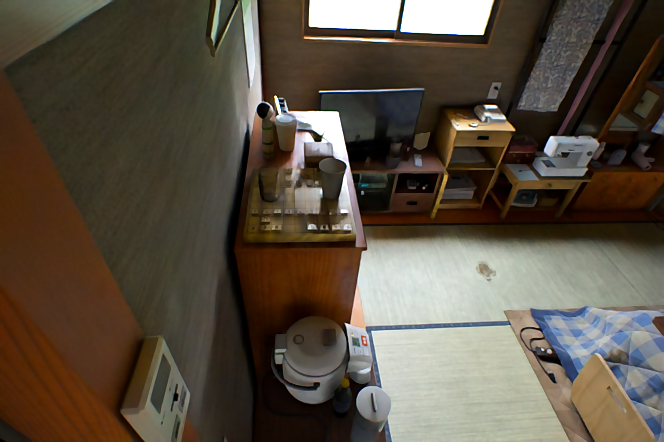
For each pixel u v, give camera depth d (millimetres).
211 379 890
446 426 1789
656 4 2450
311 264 1139
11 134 250
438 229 2864
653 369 1735
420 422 1796
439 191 2763
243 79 1552
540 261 2666
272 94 2652
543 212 3099
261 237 1065
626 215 3134
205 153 864
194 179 765
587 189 2973
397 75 2631
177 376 511
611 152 3102
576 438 1774
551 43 2472
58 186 300
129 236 460
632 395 1799
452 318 2257
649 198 3098
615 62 2695
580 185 3001
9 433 394
